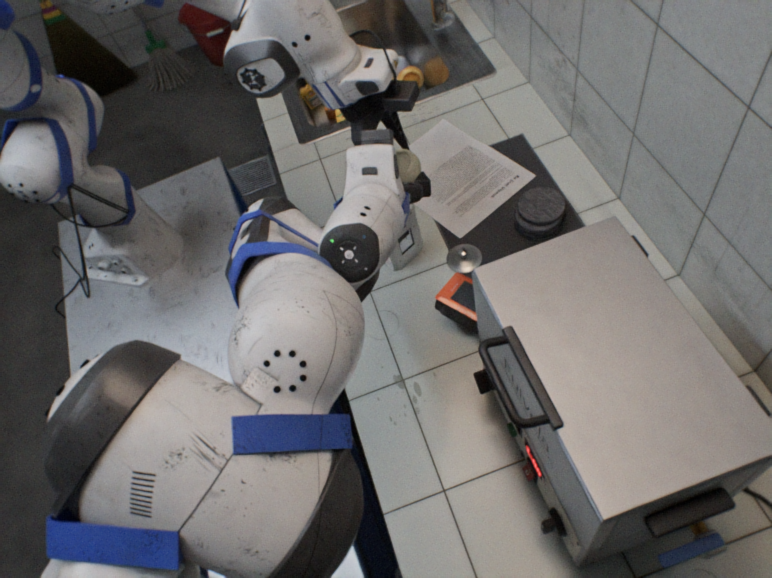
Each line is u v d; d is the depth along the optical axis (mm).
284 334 404
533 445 768
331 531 374
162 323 1203
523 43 1307
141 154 2807
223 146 2735
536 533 837
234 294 543
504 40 1410
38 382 2186
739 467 563
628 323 660
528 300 699
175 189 1417
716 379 610
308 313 413
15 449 2048
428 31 1520
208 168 1437
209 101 2941
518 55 1360
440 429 944
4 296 2455
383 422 967
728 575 771
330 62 802
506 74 1380
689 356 628
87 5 751
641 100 938
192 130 2839
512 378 732
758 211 770
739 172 778
